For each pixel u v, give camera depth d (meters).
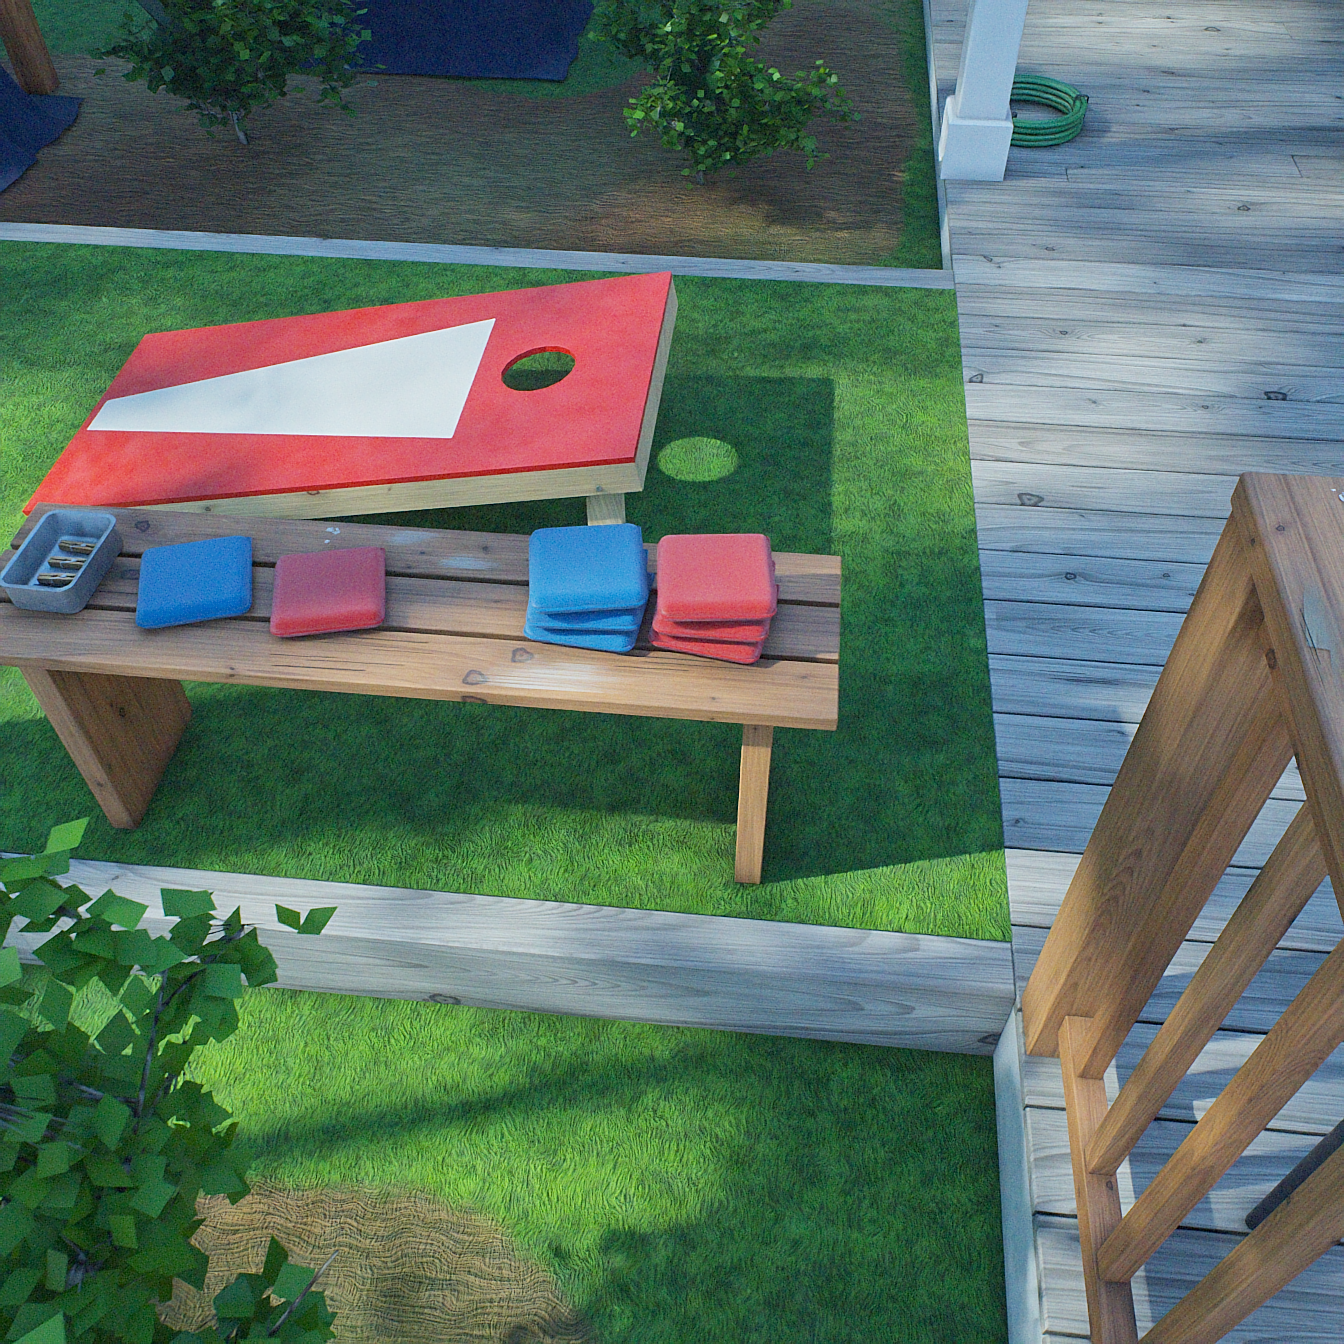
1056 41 4.070
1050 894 1.894
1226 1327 1.102
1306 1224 0.914
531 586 1.591
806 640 1.651
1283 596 0.961
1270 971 1.806
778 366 2.836
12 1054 1.041
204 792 2.030
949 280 3.080
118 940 1.041
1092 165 3.487
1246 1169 1.615
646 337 2.385
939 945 1.836
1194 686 1.155
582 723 2.126
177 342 2.738
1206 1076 1.699
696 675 1.609
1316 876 0.991
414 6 4.105
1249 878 1.912
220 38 3.368
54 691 1.728
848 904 1.884
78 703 1.782
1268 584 0.987
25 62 4.051
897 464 2.596
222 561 1.708
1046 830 1.973
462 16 4.108
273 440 2.387
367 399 2.423
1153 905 1.412
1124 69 3.921
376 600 1.660
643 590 1.581
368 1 4.116
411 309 2.638
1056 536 2.442
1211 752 1.206
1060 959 1.571
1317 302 3.008
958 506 2.505
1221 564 1.109
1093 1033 1.501
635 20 3.505
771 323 2.955
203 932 1.136
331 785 2.039
